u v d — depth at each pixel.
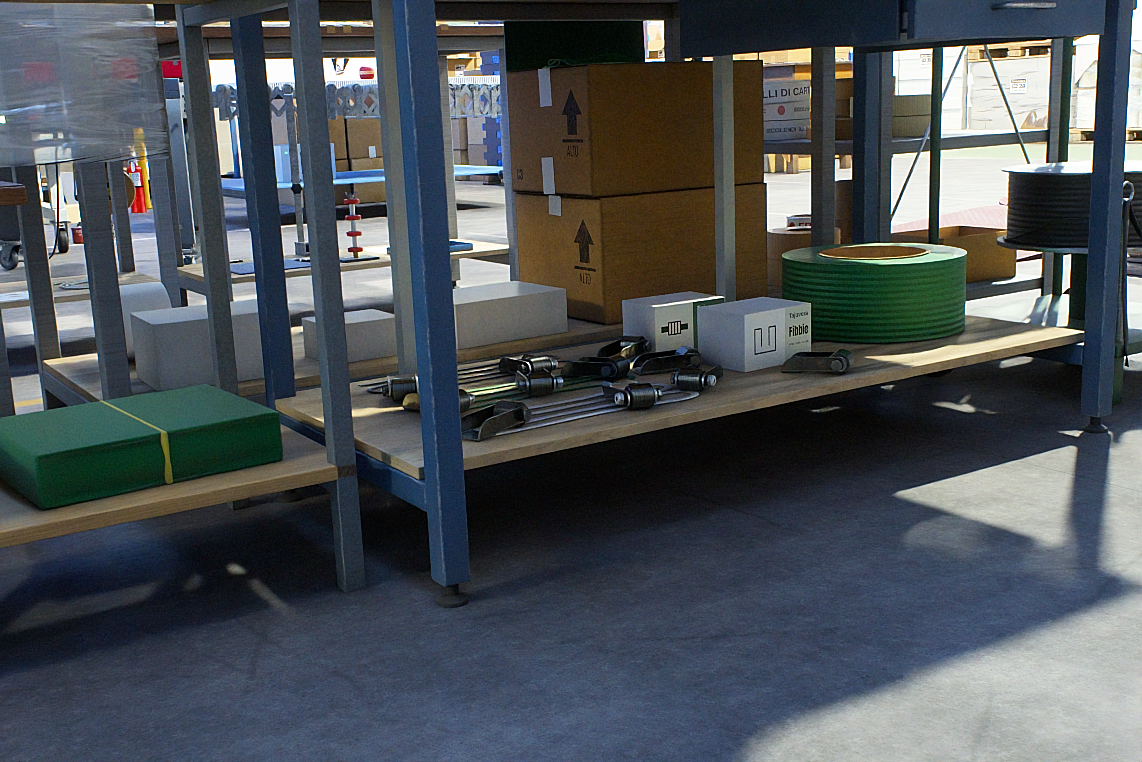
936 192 2.884
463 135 11.231
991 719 1.338
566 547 1.902
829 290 2.400
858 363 2.224
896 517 1.974
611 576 1.779
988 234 3.275
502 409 1.874
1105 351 2.362
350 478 1.735
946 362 2.224
